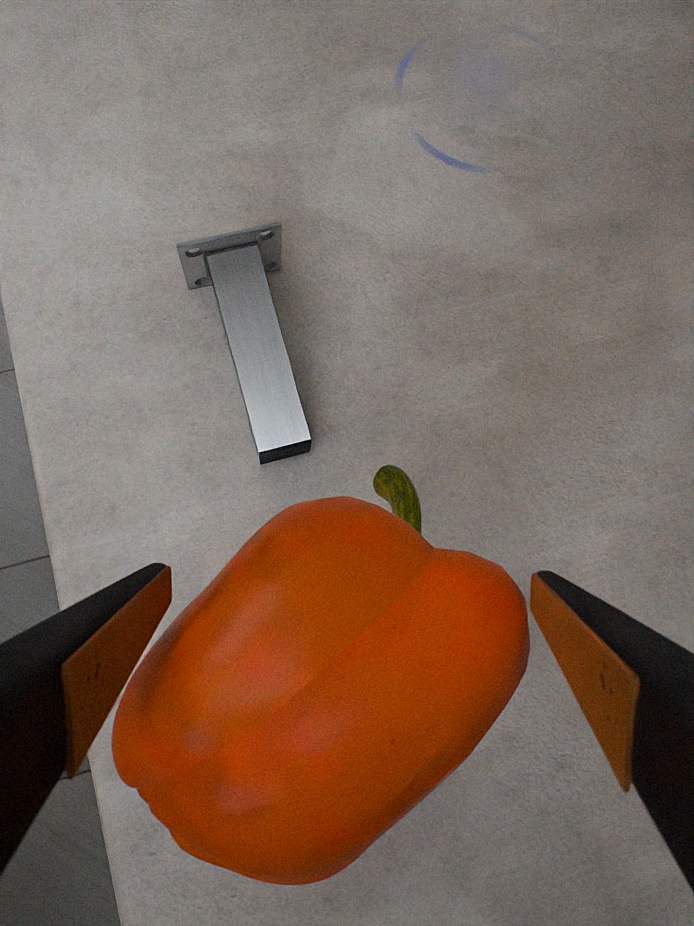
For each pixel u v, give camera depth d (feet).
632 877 1.130
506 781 1.161
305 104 1.495
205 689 0.498
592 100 1.528
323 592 0.528
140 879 1.102
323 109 1.493
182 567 1.231
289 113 1.487
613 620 0.453
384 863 1.122
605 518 1.284
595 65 1.553
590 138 1.502
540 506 1.285
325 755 0.490
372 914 1.102
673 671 0.369
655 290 1.412
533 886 1.121
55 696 0.368
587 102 1.526
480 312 1.383
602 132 1.507
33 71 1.490
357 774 0.493
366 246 1.411
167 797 0.510
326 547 0.550
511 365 1.356
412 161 1.468
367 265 1.400
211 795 0.488
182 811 0.500
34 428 1.286
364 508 0.588
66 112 1.466
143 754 0.513
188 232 1.403
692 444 1.329
